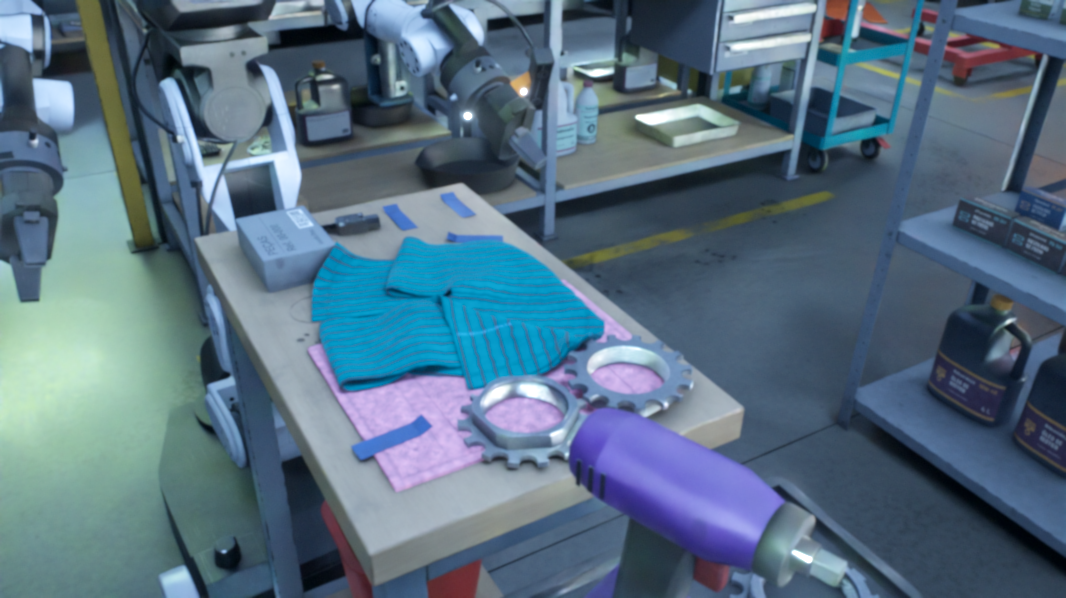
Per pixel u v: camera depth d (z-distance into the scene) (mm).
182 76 1371
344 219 1196
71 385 2355
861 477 2107
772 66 5073
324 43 5301
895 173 3735
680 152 3372
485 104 1313
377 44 2446
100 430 2199
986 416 2111
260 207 1476
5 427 2202
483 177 2952
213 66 1336
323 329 974
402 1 1492
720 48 3157
